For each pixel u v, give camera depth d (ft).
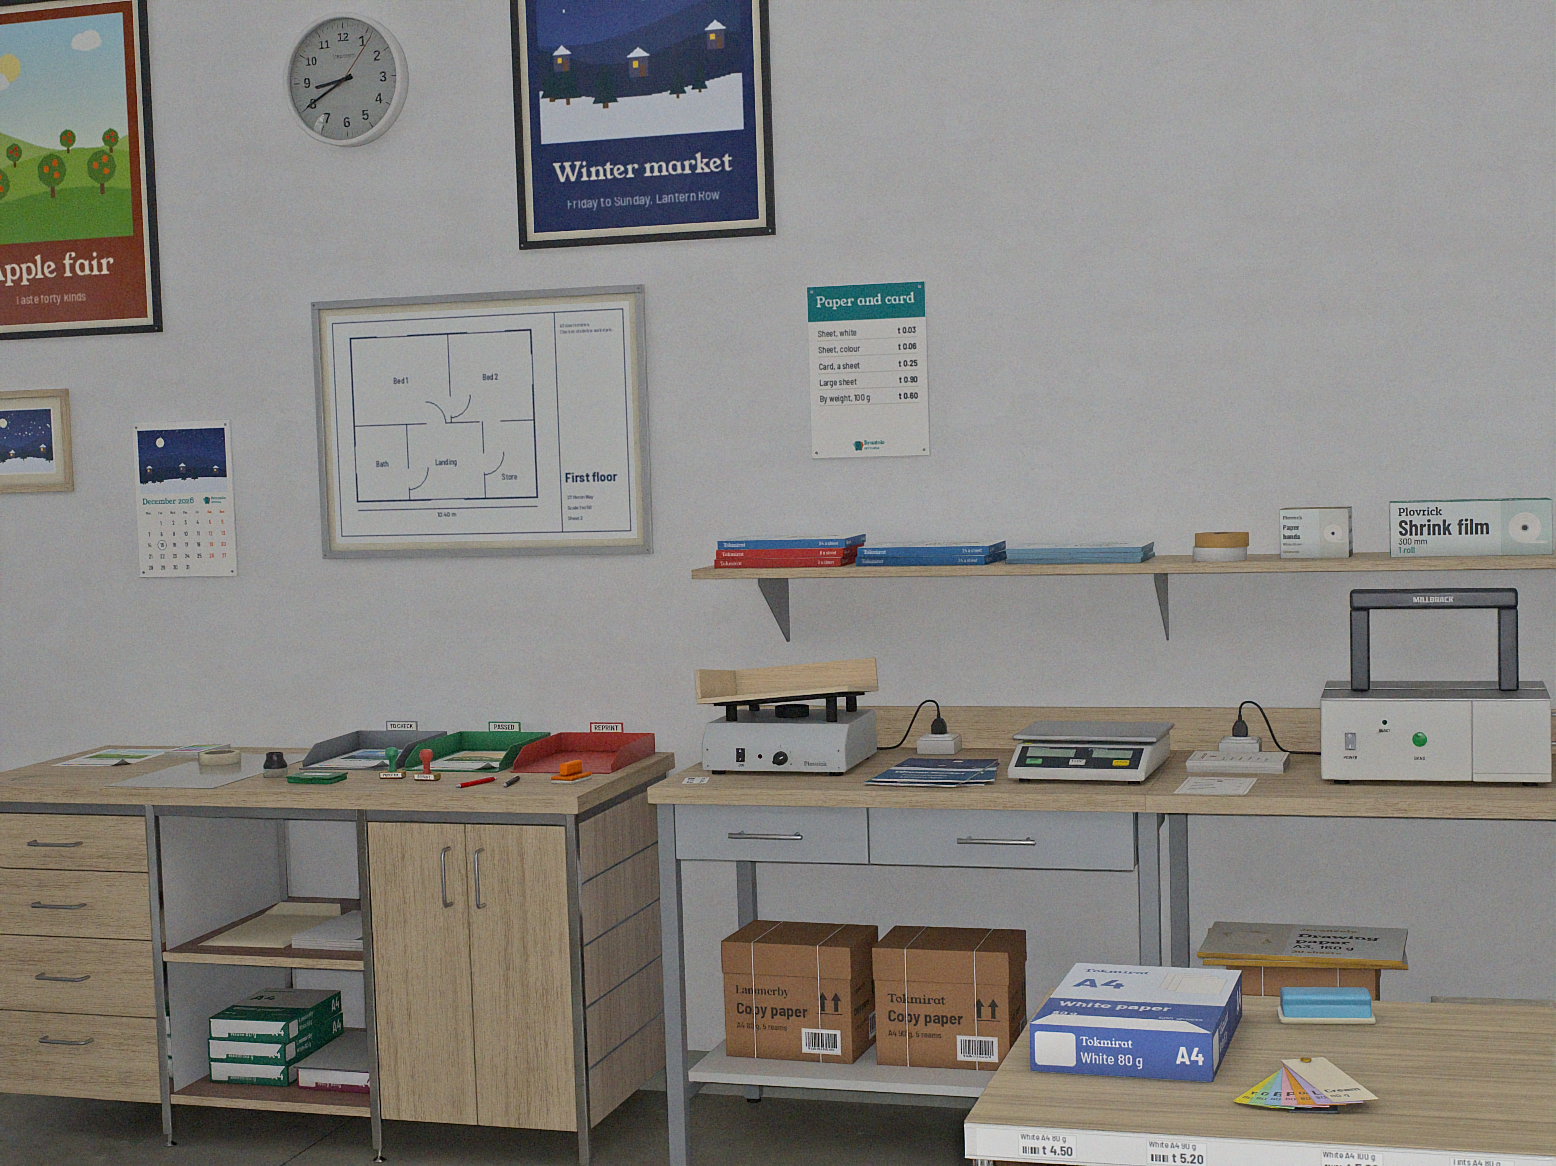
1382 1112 8.056
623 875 17.220
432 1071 16.748
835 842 15.802
